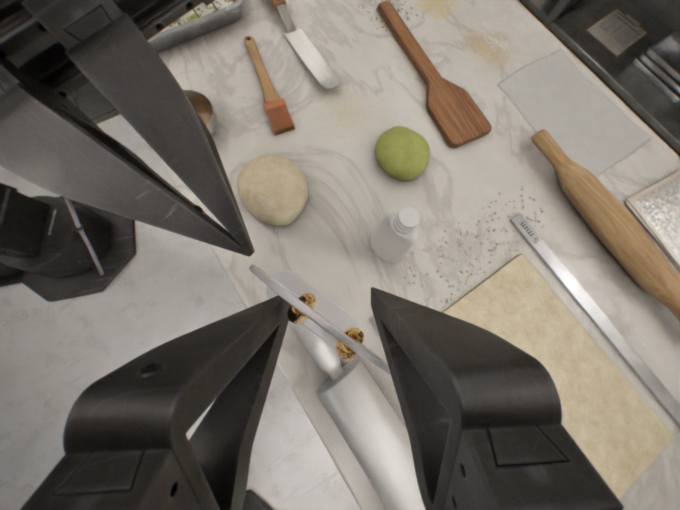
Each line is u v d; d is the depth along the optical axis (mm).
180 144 87
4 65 74
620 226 387
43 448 428
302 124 448
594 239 426
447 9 536
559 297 399
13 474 418
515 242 417
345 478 325
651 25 1491
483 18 536
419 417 81
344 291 382
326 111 457
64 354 464
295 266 387
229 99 452
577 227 430
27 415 438
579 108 491
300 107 456
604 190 397
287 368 352
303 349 359
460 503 52
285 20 489
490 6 545
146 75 78
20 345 463
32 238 416
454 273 398
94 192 80
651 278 379
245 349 79
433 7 535
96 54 72
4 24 75
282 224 378
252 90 459
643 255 379
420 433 77
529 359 55
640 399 364
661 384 371
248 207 367
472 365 54
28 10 73
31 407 441
